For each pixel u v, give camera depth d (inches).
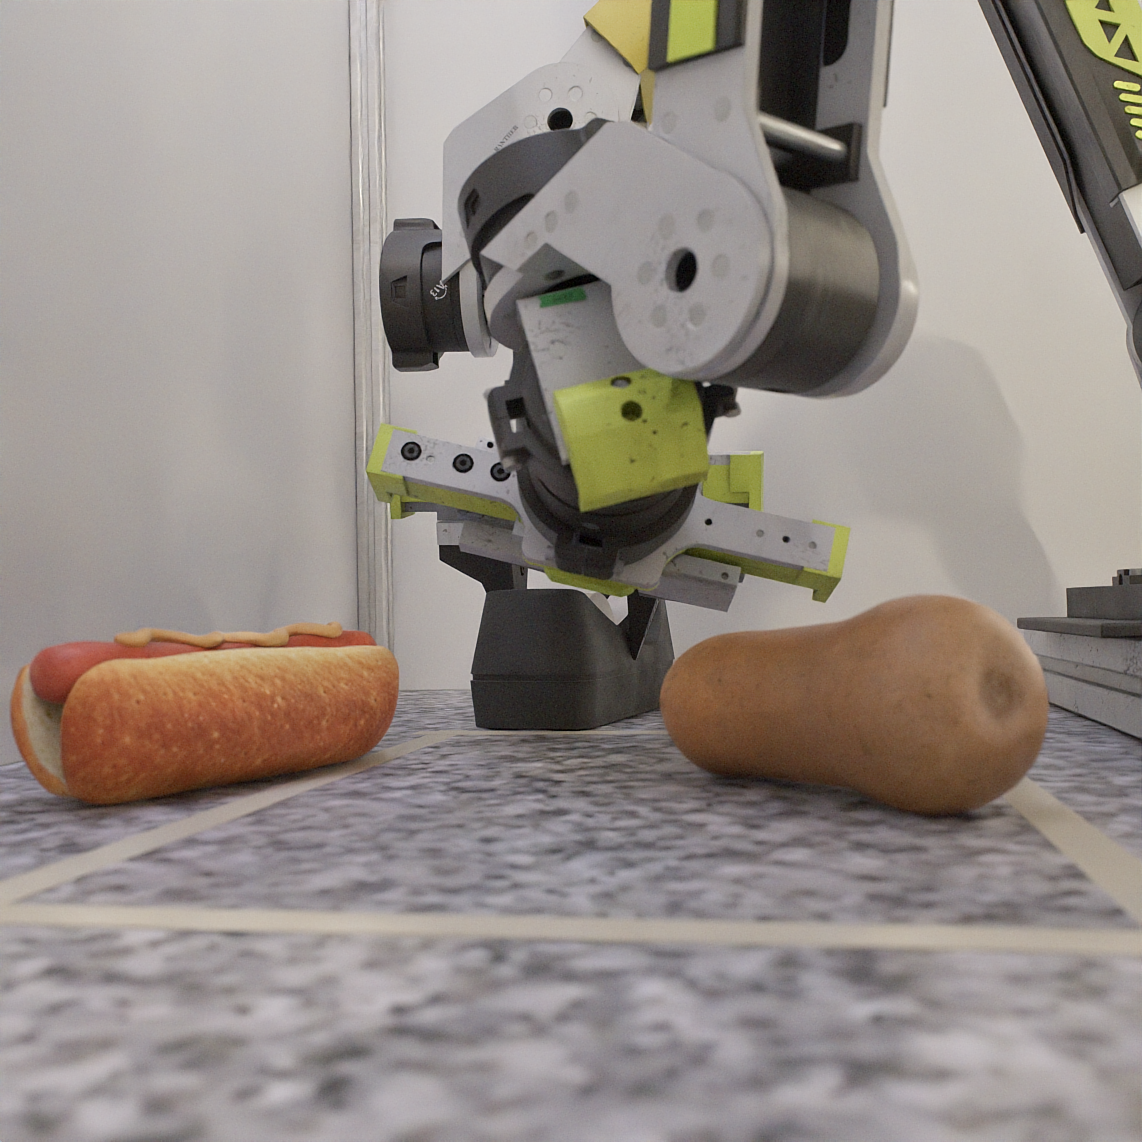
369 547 34.25
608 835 12.07
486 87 34.64
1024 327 31.85
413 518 34.68
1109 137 21.23
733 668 14.67
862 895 9.39
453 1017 6.77
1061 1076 5.76
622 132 13.69
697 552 18.96
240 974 7.66
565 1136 5.22
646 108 24.02
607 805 13.90
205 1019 6.82
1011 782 12.38
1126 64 21.16
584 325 15.22
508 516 19.50
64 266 20.69
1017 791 14.27
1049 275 31.77
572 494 15.34
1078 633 20.41
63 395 20.57
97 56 21.86
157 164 23.85
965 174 32.22
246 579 27.25
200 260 25.50
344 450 33.42
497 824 12.81
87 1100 5.71
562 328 15.21
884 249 13.85
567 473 14.98
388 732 22.79
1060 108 22.72
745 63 12.63
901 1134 5.17
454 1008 6.92
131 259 22.81
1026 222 31.91
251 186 28.02
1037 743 12.43
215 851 11.66
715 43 12.74
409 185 34.97
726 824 12.55
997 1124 5.25
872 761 12.37
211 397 25.82
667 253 13.16
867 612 13.02
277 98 29.59
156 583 23.41
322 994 7.22
